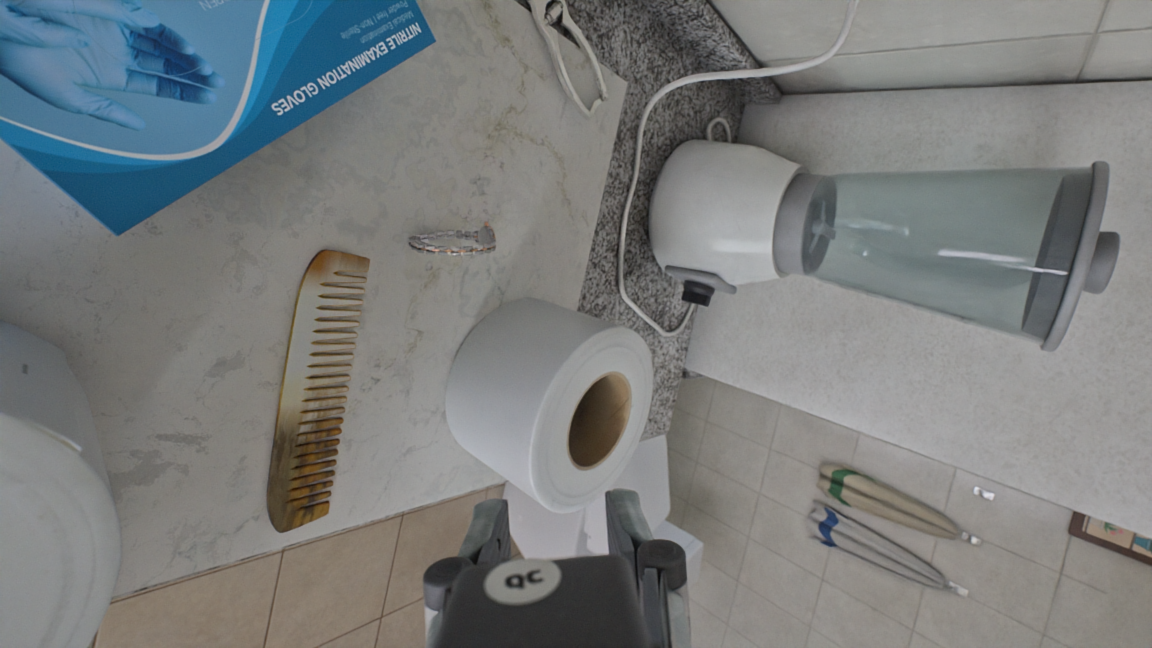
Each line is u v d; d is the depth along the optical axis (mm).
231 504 297
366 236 327
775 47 565
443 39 340
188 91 201
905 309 565
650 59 523
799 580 1947
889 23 471
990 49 477
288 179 285
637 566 158
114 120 187
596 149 482
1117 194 467
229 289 274
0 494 149
